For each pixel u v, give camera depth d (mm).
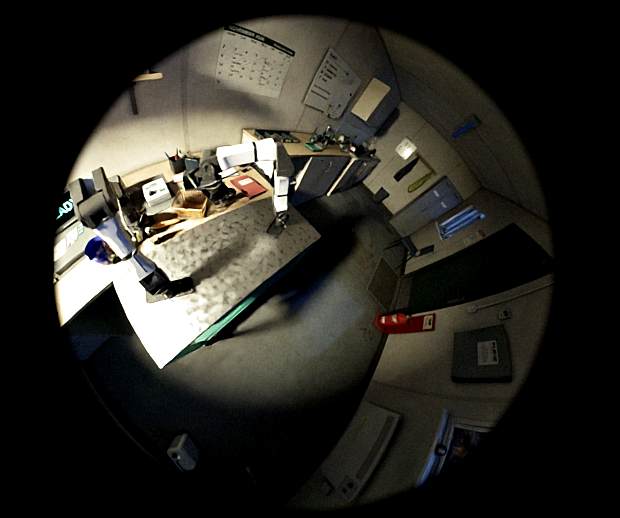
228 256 586
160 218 517
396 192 3240
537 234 484
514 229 811
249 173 907
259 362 1042
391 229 3316
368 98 1234
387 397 961
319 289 1614
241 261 603
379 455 492
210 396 756
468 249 1435
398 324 1528
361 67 798
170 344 352
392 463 416
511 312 531
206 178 342
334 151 1507
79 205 95
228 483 382
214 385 810
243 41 280
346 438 767
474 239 1398
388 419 717
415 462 336
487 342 559
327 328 1448
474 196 1911
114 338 555
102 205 137
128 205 308
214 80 427
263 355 1082
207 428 612
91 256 248
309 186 1728
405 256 2968
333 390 1165
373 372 1342
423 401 693
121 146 335
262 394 926
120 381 446
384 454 492
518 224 754
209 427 624
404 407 766
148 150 493
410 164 2517
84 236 256
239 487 387
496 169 900
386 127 2404
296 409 960
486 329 626
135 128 334
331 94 1027
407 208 2956
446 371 741
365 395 1147
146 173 542
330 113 1310
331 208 2441
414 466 315
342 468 520
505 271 775
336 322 1525
